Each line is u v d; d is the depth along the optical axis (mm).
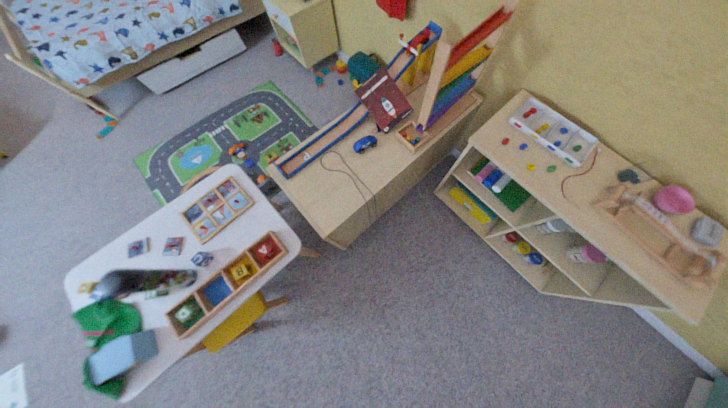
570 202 687
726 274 760
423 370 1054
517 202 988
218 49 1625
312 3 1318
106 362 589
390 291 1173
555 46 705
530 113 782
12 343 1050
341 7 1372
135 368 642
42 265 1174
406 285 1186
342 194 813
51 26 1244
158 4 1330
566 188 706
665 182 721
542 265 1185
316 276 1190
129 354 596
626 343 1116
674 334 1079
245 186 851
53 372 1015
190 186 1334
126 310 684
